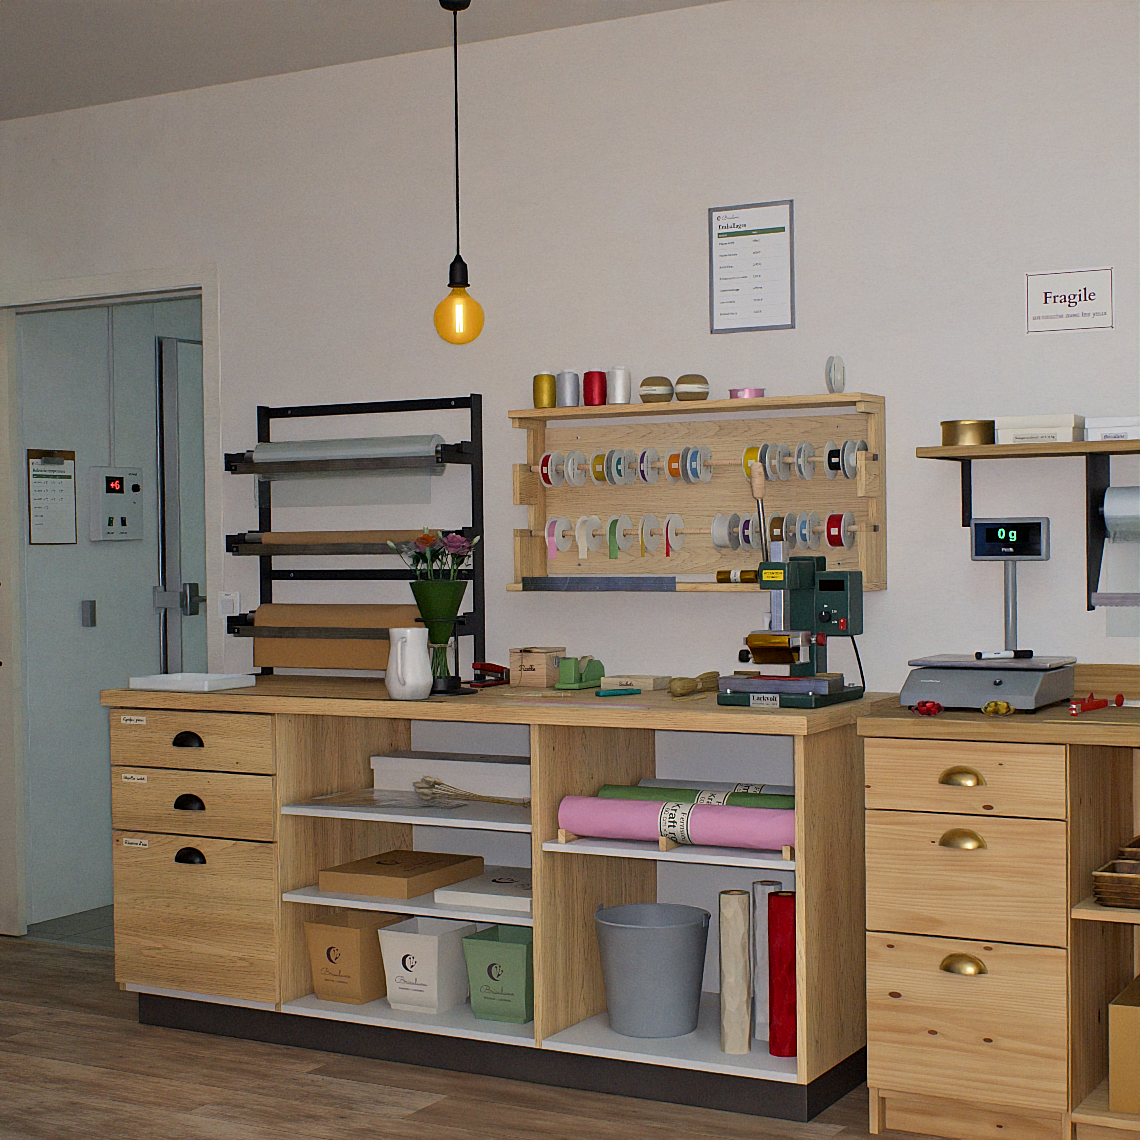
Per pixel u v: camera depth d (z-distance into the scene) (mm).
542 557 5073
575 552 5049
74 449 6631
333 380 5439
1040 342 4444
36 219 5990
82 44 5140
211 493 5658
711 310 4847
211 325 5644
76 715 6636
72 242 5918
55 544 6531
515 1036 4461
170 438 6991
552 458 4963
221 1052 4797
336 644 5242
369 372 5377
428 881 4781
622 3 4824
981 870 3928
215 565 5656
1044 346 4439
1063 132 4406
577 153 5035
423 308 5284
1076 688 4400
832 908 4235
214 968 4876
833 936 4240
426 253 5275
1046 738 3831
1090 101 4374
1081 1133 3902
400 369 5326
